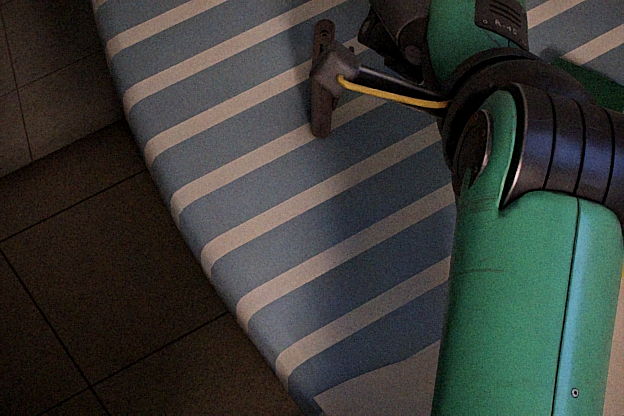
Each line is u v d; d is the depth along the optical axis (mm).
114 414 1906
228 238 986
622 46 1086
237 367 1947
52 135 2116
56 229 2067
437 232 991
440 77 819
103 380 1934
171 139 1032
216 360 1953
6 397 1918
